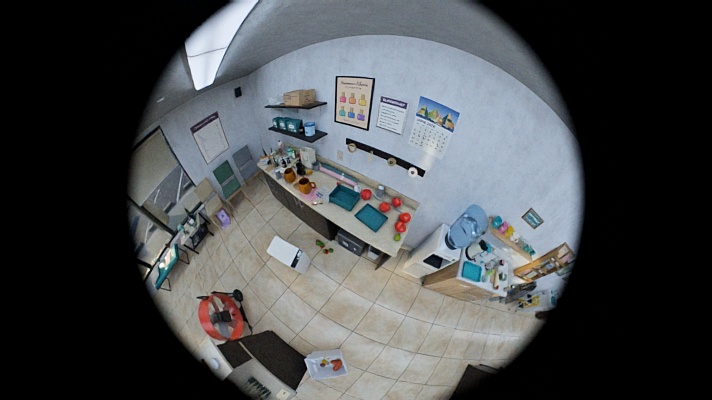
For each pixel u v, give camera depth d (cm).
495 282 69.1
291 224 213.3
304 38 48.9
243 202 228.5
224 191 182.4
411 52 48.5
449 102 60.7
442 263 119.5
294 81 108.9
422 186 118.7
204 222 158.7
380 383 47.0
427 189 117.3
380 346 94.8
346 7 16.9
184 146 85.4
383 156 121.2
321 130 142.1
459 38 19.4
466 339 72.6
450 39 24.2
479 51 19.9
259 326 89.6
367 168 143.4
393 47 51.0
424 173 107.7
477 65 29.9
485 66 26.7
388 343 97.5
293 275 159.1
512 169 51.4
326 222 149.0
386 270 176.6
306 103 106.8
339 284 159.7
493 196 74.5
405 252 195.7
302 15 18.9
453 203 107.3
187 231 105.8
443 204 115.3
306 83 105.6
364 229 121.2
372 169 140.6
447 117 68.7
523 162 41.4
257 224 202.7
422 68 54.1
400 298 146.6
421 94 68.8
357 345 96.5
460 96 52.7
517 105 26.4
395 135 103.2
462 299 118.1
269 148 248.2
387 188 143.0
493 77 27.9
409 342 94.9
